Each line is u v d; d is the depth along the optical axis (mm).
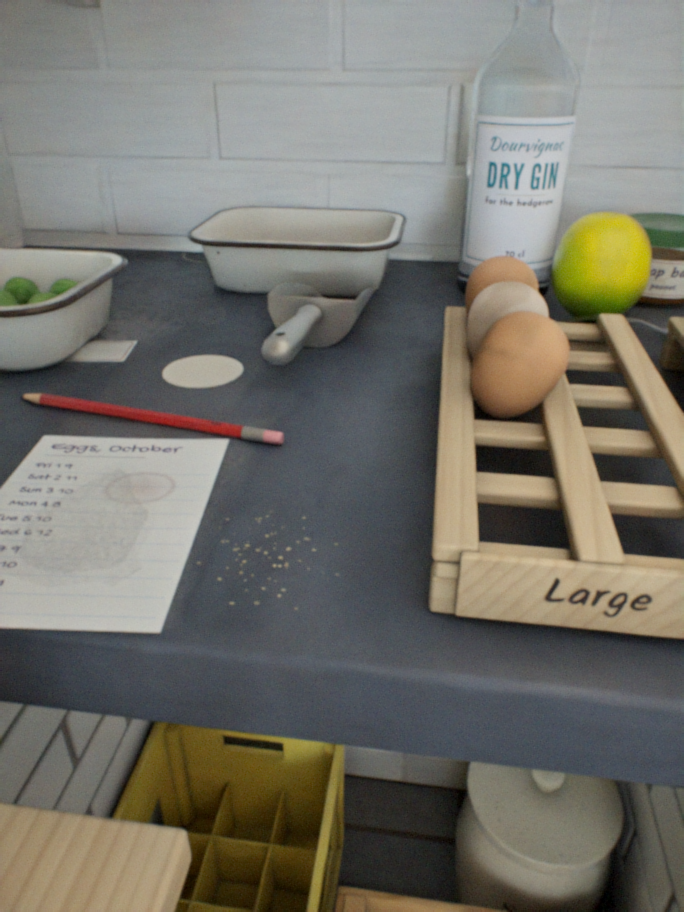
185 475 361
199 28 650
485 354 350
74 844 256
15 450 385
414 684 250
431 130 664
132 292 630
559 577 252
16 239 769
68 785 750
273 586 289
